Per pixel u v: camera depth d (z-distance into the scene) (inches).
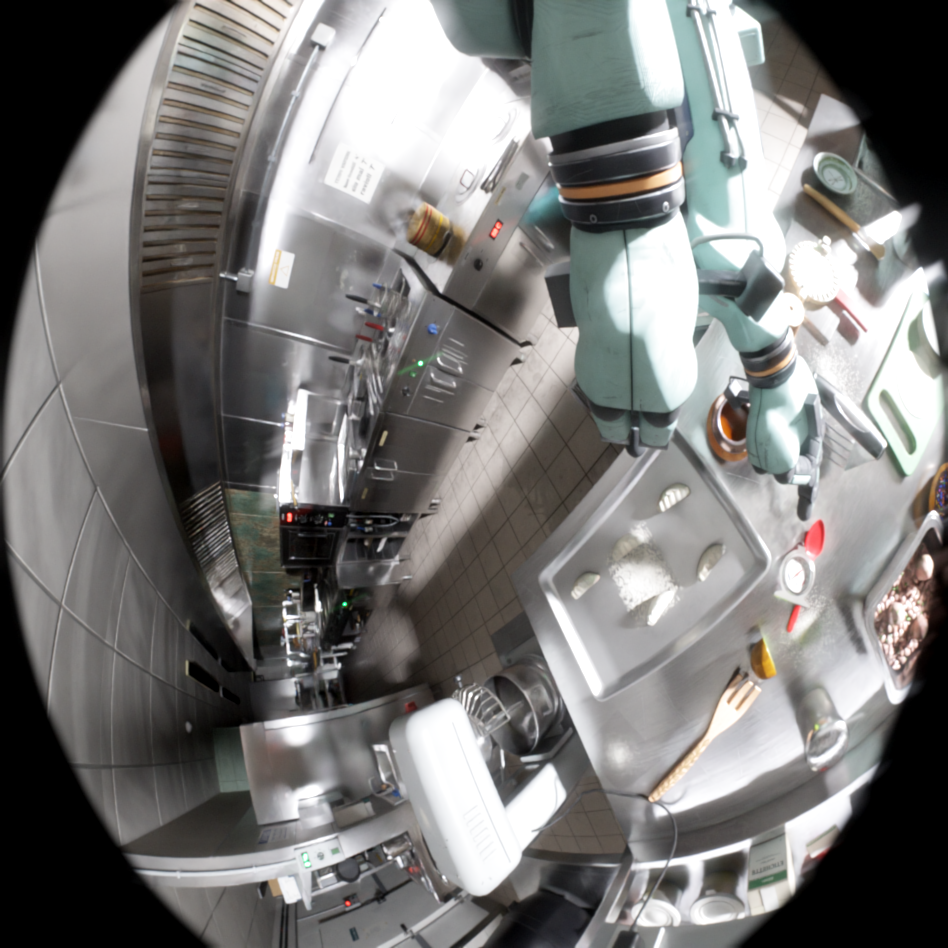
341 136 34.61
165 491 25.68
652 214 2.48
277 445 76.54
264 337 54.52
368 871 35.81
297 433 58.37
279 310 52.85
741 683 8.39
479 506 78.59
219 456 60.89
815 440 4.58
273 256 43.99
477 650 73.29
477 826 12.77
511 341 61.76
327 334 64.30
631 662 14.89
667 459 14.97
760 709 6.75
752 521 9.95
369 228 52.03
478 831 12.53
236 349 51.31
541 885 12.77
